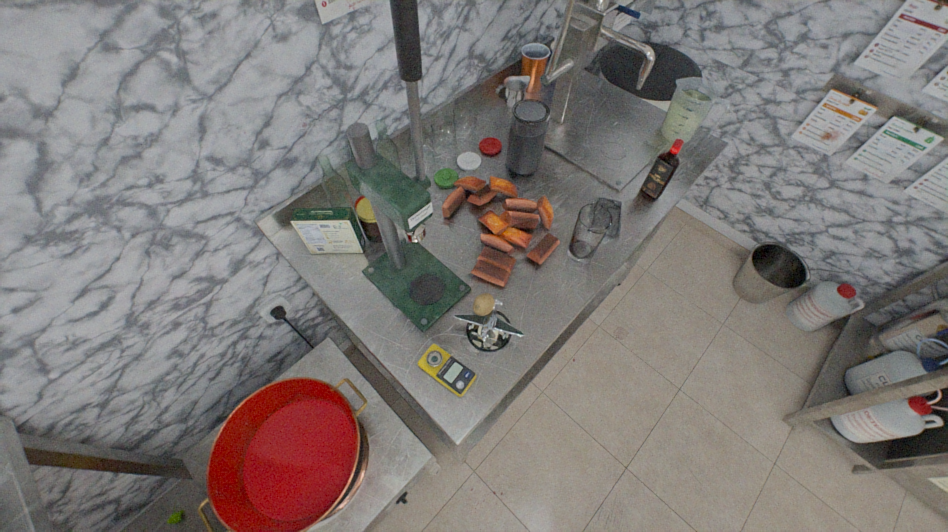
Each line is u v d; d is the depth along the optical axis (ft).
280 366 4.576
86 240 2.290
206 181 2.615
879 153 4.348
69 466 2.867
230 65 2.299
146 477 3.994
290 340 4.411
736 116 5.296
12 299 2.185
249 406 3.507
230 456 3.386
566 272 3.021
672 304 6.144
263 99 2.564
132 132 2.140
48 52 1.719
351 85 2.991
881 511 4.654
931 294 4.920
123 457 3.277
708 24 4.859
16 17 1.588
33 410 2.666
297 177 3.142
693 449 5.034
